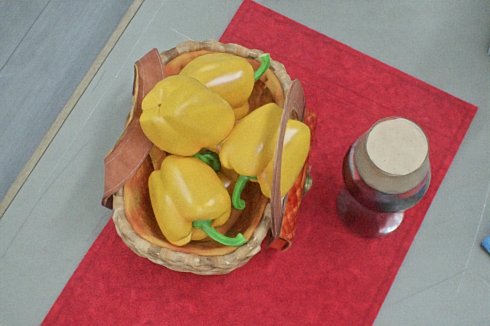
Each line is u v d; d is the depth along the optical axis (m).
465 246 1.118
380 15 1.229
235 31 1.213
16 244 1.113
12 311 1.085
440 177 1.145
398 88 1.186
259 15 1.222
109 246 1.109
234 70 1.030
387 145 0.957
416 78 1.192
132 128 0.997
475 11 1.233
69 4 2.260
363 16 1.228
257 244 1.012
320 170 1.146
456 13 1.231
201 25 1.221
